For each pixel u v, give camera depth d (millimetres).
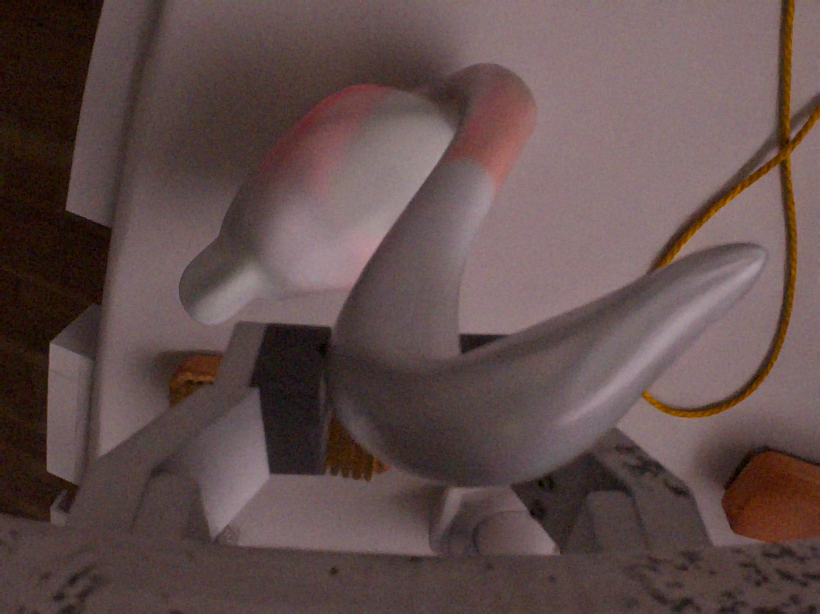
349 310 85
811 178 251
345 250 204
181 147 269
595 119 250
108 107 279
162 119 263
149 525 61
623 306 55
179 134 266
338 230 200
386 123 205
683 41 232
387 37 242
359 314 81
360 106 206
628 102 246
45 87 1097
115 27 261
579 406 53
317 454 90
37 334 1372
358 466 308
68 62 1072
